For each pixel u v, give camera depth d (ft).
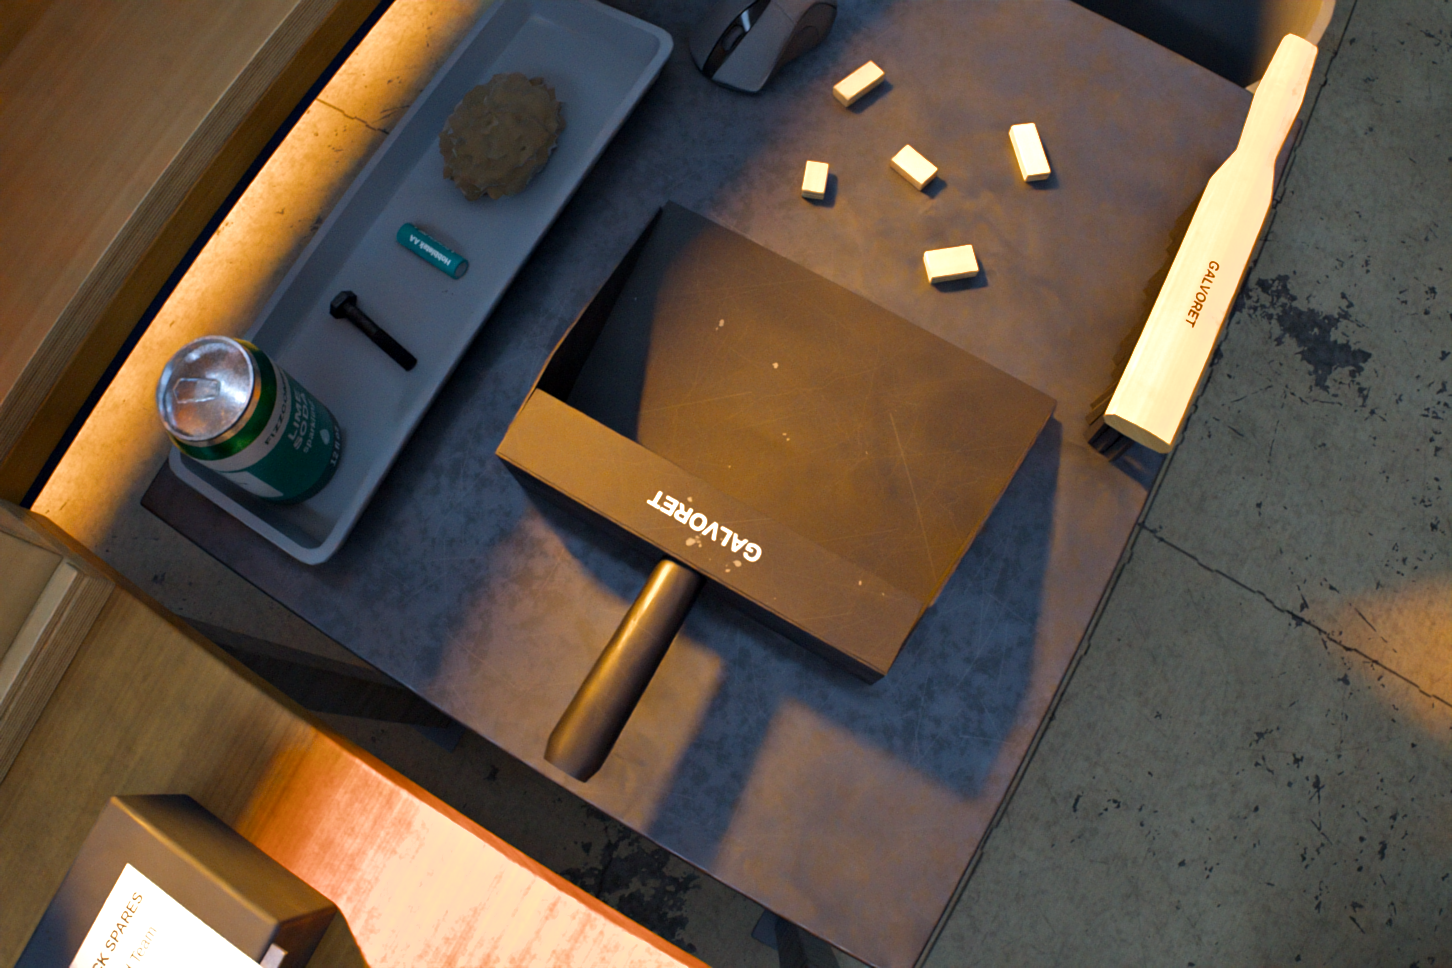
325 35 2.157
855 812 1.826
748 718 1.871
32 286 1.868
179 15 2.026
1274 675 4.631
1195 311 1.792
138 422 5.035
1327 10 2.914
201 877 1.448
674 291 2.075
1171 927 4.359
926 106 2.184
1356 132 5.367
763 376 2.027
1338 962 4.290
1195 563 4.772
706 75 2.195
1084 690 4.636
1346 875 4.388
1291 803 4.480
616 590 1.933
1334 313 5.086
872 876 1.798
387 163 2.085
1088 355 2.035
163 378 1.617
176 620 1.861
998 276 2.080
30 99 1.985
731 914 4.419
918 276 2.082
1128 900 4.395
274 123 2.160
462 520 1.970
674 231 2.109
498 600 1.931
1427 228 5.212
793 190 2.135
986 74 2.204
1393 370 5.003
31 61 2.011
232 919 1.433
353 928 1.660
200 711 1.754
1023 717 1.863
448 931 1.659
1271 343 5.046
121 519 4.906
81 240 1.890
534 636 1.913
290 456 1.764
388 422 2.008
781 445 1.992
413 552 1.956
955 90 2.194
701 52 2.188
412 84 5.505
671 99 2.196
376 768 1.746
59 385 1.934
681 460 1.988
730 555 1.729
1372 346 5.038
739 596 1.736
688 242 2.102
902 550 1.938
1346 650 4.651
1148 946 4.341
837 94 2.174
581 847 4.500
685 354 2.041
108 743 1.740
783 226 2.114
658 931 4.405
